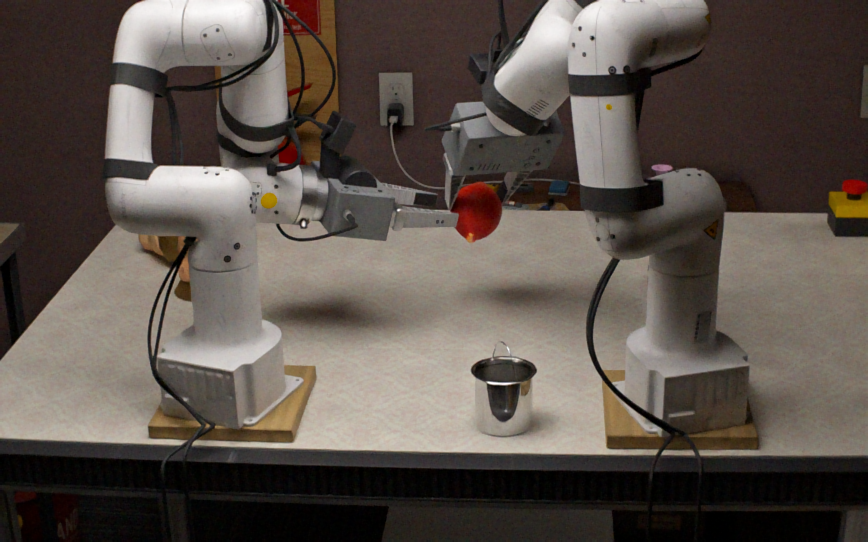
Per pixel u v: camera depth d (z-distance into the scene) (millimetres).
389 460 1543
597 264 2078
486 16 2808
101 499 3234
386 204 1747
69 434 1607
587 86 1404
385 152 2934
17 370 1775
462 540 2038
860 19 2737
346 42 2854
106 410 1664
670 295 1526
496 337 1840
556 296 1966
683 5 1438
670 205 1454
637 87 1407
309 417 1638
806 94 2805
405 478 1538
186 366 1573
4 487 1638
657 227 1440
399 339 1842
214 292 1569
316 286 2024
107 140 1564
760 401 1643
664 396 1512
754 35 2771
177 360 1576
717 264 1526
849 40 2755
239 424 1574
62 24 2891
